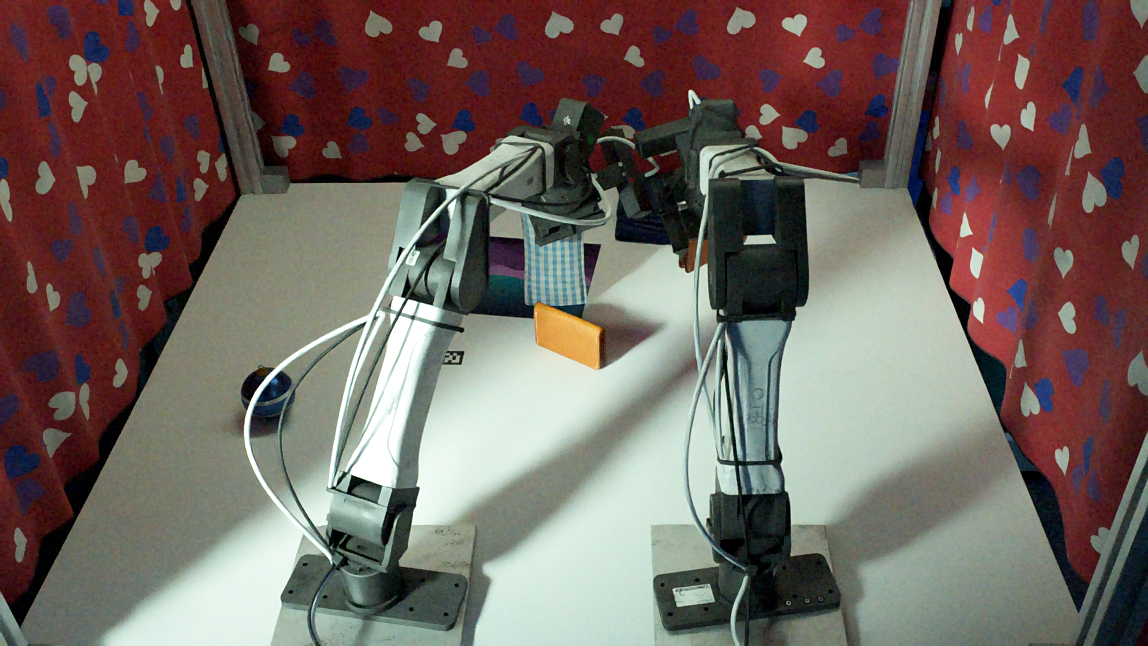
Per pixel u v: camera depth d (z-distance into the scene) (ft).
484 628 4.081
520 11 6.003
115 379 4.969
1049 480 4.580
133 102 5.164
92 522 4.541
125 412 9.057
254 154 6.357
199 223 6.140
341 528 3.939
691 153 4.253
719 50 6.104
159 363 5.318
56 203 4.476
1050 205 4.565
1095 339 4.135
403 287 3.915
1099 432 4.037
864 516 4.462
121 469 4.771
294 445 4.857
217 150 6.222
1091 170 4.019
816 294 5.626
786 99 6.296
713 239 3.517
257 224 6.254
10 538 4.158
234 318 5.580
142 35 5.351
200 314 5.612
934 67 6.657
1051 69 4.429
